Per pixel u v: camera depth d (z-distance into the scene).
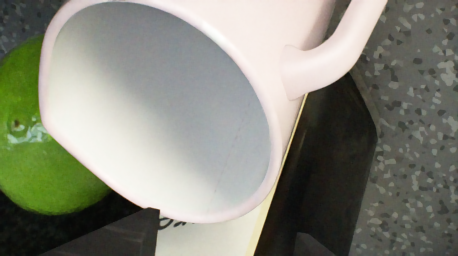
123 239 0.096
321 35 0.231
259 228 0.239
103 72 0.245
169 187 0.241
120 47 0.252
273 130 0.202
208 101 0.261
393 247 0.337
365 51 0.284
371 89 0.293
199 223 0.234
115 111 0.246
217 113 0.257
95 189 0.297
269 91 0.197
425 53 0.276
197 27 0.191
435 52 0.274
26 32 0.338
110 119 0.244
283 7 0.208
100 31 0.244
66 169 0.286
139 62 0.257
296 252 0.109
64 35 0.221
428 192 0.312
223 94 0.262
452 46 0.271
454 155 0.297
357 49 0.204
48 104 0.227
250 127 0.248
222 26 0.192
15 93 0.284
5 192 0.297
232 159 0.242
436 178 0.307
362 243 0.342
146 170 0.243
